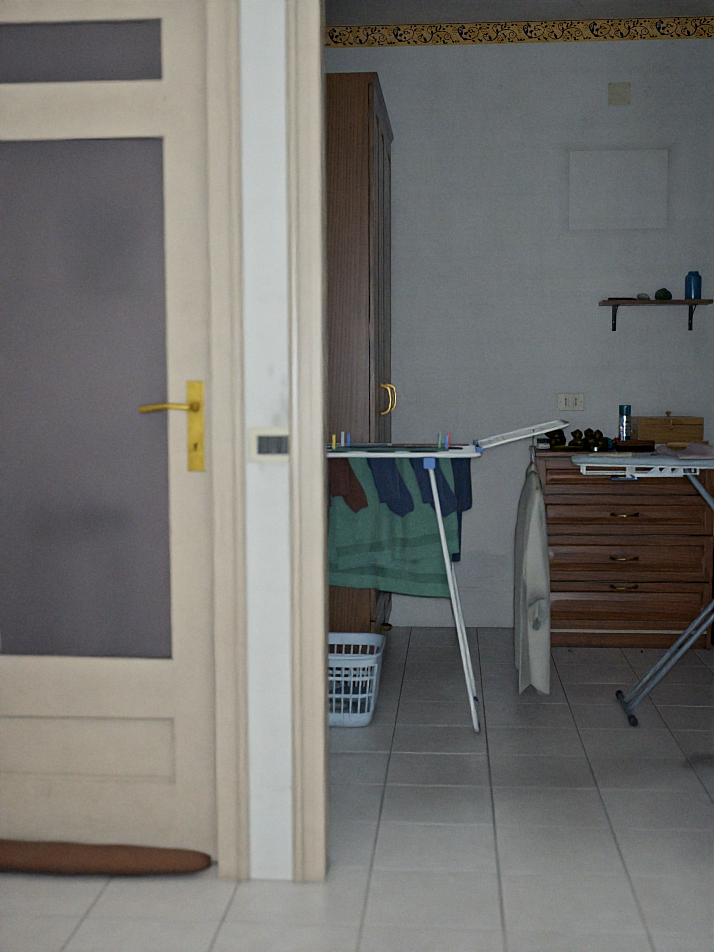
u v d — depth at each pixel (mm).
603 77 5489
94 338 2905
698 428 5371
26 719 2994
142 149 2857
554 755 3814
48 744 2995
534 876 2896
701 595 5220
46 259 2898
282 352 2781
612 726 4123
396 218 5615
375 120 4517
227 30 2717
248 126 2744
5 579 2973
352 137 4399
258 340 2783
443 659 5101
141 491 2927
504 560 5709
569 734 4034
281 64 2726
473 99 5542
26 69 2863
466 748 3888
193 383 2873
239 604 2816
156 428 2911
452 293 5623
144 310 2889
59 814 2994
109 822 2986
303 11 2701
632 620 5249
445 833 3170
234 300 2757
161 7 2808
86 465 2932
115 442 2922
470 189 5577
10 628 2982
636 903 2747
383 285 5063
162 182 2860
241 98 2739
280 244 2760
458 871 2930
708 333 5548
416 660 5085
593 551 5237
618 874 2906
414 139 5578
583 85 5499
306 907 2733
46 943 2565
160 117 2830
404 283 5637
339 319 4459
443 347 5648
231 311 2770
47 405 2928
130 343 2899
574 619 5269
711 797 3431
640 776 3611
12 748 3004
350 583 4141
